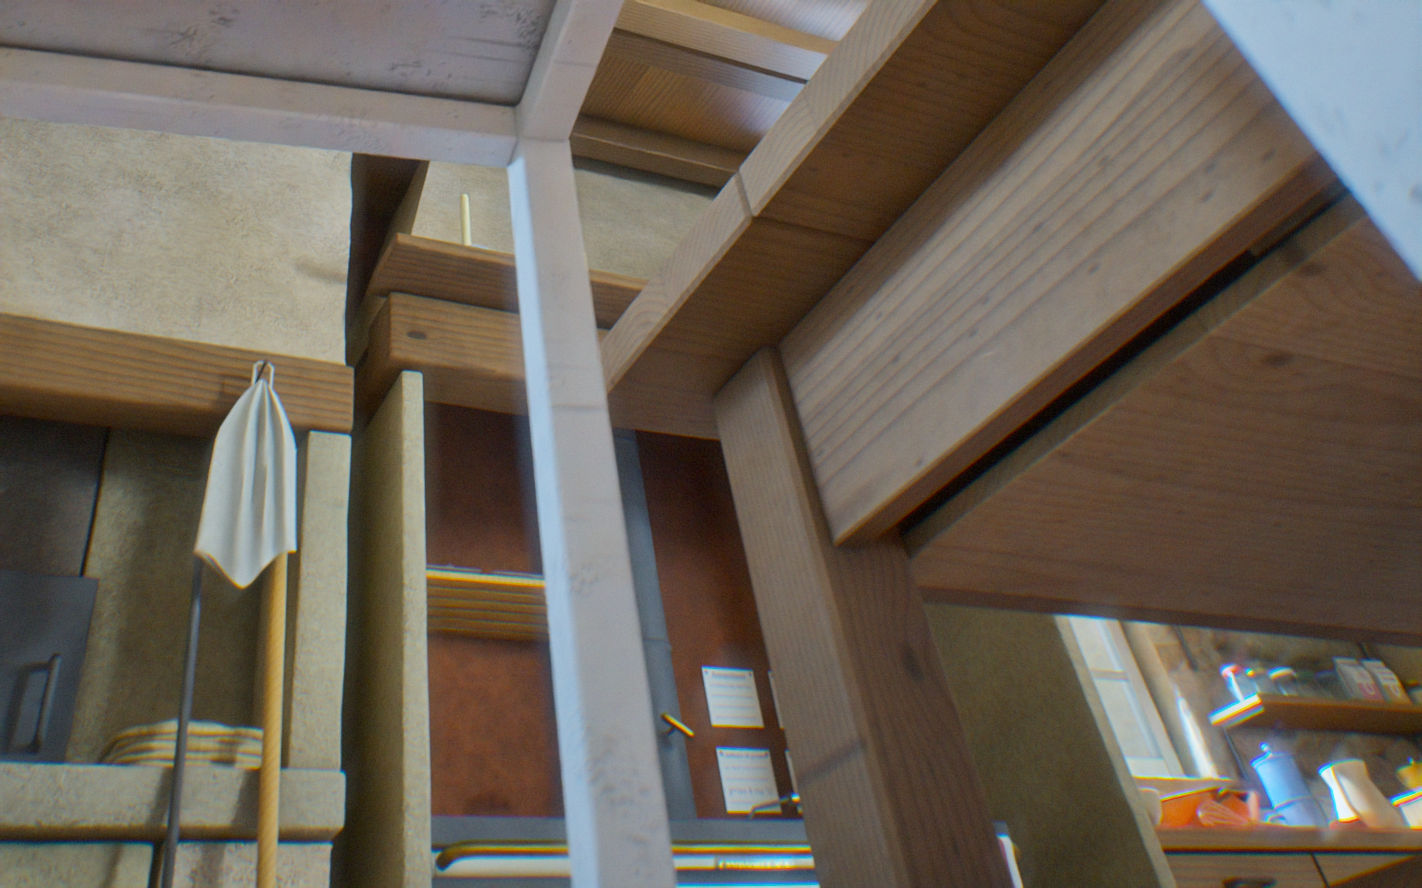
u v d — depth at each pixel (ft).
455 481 9.971
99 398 6.727
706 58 10.191
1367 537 2.383
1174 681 11.777
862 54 1.973
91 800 5.283
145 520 7.239
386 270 7.956
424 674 6.403
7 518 6.934
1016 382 1.852
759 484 2.341
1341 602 2.628
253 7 1.731
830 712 1.996
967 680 9.098
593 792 1.192
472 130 1.850
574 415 1.511
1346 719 11.814
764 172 2.162
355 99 1.833
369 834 6.206
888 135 2.051
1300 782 10.346
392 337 7.791
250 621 7.070
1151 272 1.675
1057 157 1.889
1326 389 1.929
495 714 8.729
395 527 7.069
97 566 6.942
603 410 1.528
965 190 2.065
